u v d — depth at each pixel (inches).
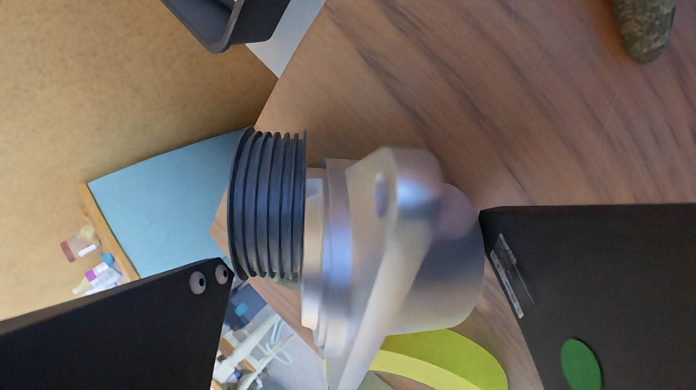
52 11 7.66
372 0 3.03
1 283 14.74
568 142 2.54
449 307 2.36
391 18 3.03
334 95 3.97
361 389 6.35
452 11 2.63
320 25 3.55
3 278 14.80
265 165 2.99
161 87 19.53
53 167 14.91
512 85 2.66
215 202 26.99
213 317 2.46
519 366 4.21
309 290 2.22
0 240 12.84
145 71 16.81
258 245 2.97
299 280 3.29
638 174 2.12
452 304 2.35
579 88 2.23
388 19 3.06
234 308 58.70
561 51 2.17
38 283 20.64
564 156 2.63
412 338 4.69
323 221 2.15
